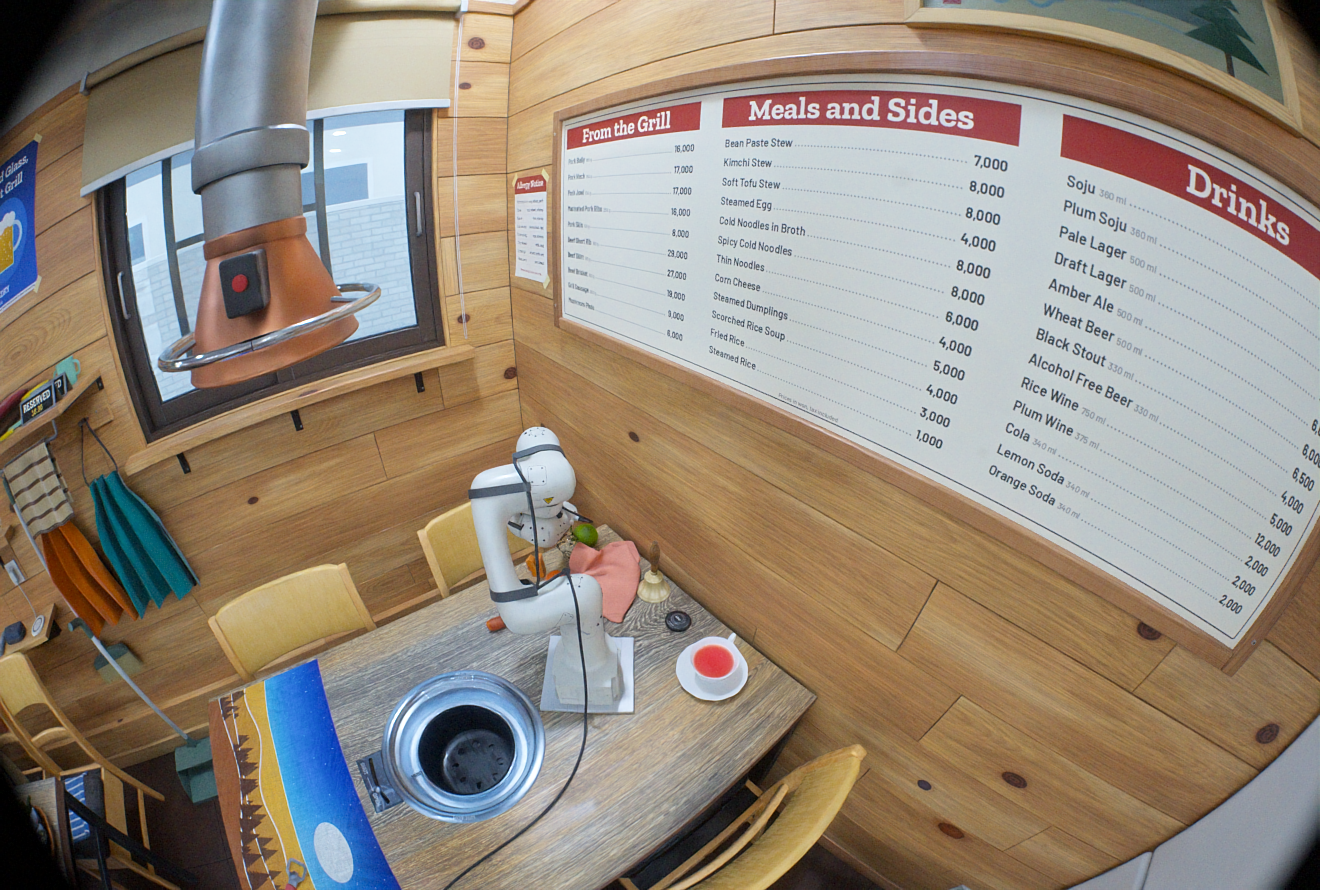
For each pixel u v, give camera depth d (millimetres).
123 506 571
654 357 863
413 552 1447
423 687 757
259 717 571
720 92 561
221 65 129
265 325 242
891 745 715
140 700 641
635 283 853
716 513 909
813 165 509
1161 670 310
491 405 1466
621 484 1163
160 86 306
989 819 552
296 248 262
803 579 779
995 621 511
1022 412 418
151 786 517
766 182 570
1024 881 478
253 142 183
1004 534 458
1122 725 353
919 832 701
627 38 657
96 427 491
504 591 639
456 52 859
